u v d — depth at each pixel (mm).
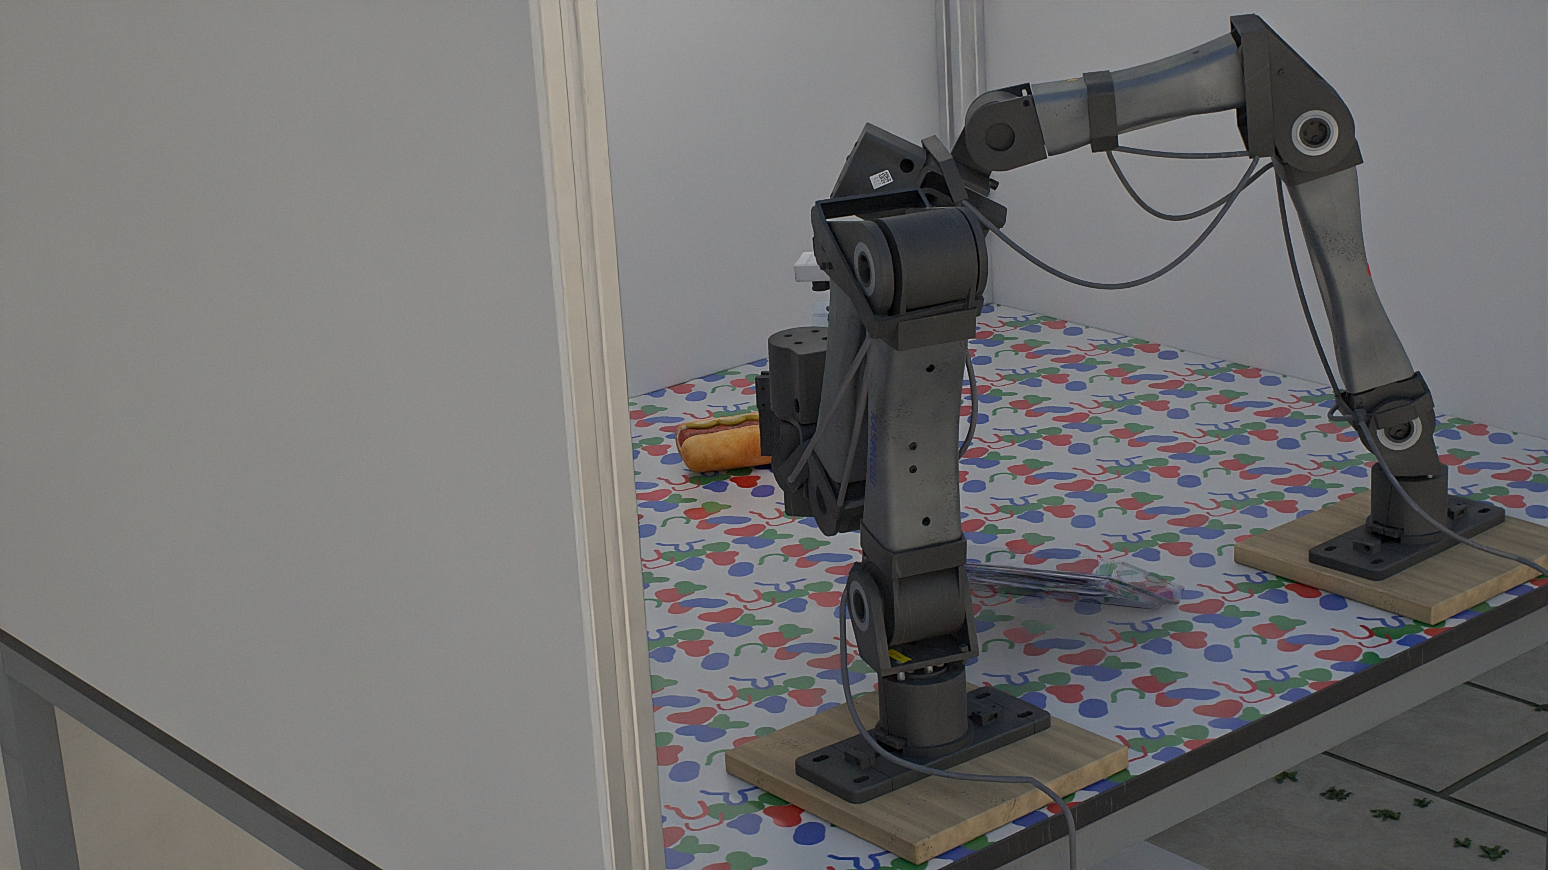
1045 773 1879
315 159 1659
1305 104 2110
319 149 1652
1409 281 2619
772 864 1811
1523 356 2535
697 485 2557
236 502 1872
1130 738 1966
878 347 1806
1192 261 2840
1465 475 2458
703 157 2829
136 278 1910
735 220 2876
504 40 1459
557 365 1499
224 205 1772
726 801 1906
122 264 1923
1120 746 1913
